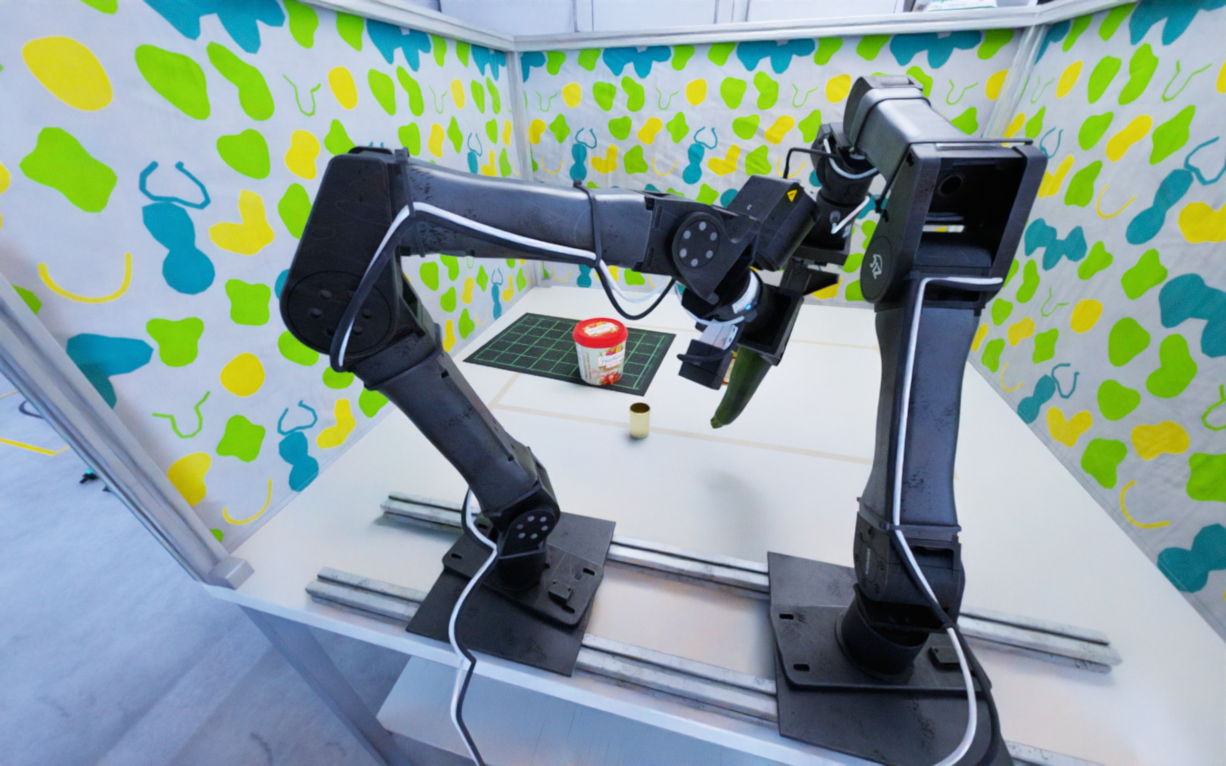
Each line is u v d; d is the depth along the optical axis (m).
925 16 0.871
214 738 1.039
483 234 0.261
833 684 0.392
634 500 0.639
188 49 0.467
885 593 0.357
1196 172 0.544
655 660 0.426
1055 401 0.719
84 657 1.200
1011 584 0.519
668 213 0.318
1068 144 0.756
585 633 0.449
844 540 0.575
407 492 0.659
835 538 0.578
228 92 0.508
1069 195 0.741
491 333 1.129
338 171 0.224
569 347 1.049
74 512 1.643
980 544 0.567
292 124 0.586
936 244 0.339
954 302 0.338
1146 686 0.427
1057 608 0.494
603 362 0.866
